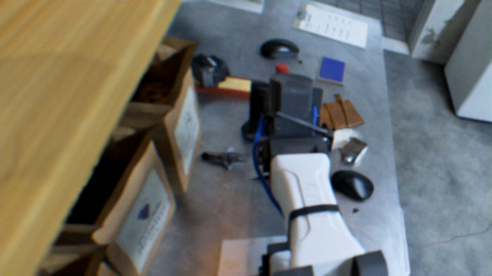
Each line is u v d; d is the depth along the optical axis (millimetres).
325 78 961
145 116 475
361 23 1215
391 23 2969
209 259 586
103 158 485
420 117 2372
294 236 305
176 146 544
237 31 941
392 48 2739
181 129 559
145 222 483
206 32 893
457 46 2609
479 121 2634
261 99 559
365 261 290
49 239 135
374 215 772
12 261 117
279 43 931
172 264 560
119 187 390
